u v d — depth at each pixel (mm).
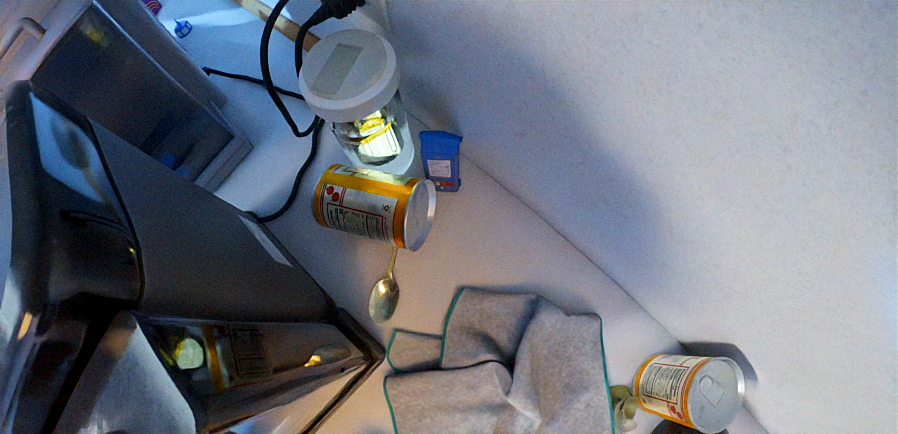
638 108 176
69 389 96
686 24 114
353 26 348
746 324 230
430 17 246
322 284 401
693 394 254
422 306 391
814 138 97
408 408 361
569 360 366
